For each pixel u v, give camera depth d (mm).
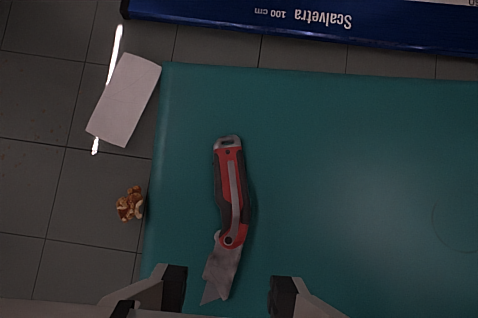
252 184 269
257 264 260
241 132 276
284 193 267
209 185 270
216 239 250
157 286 104
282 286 114
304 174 269
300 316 107
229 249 245
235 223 243
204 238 263
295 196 267
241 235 243
